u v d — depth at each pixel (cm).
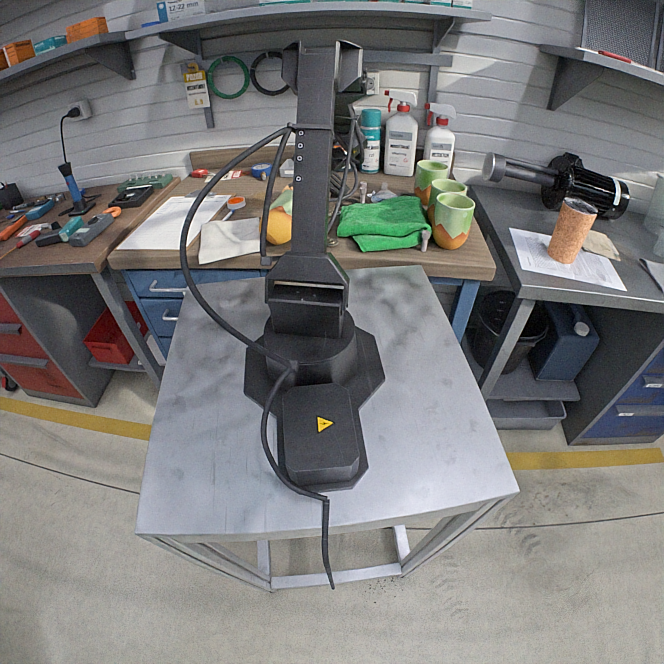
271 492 40.5
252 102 99.5
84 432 142.6
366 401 48.9
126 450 137.6
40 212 105.6
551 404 144.8
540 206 103.3
